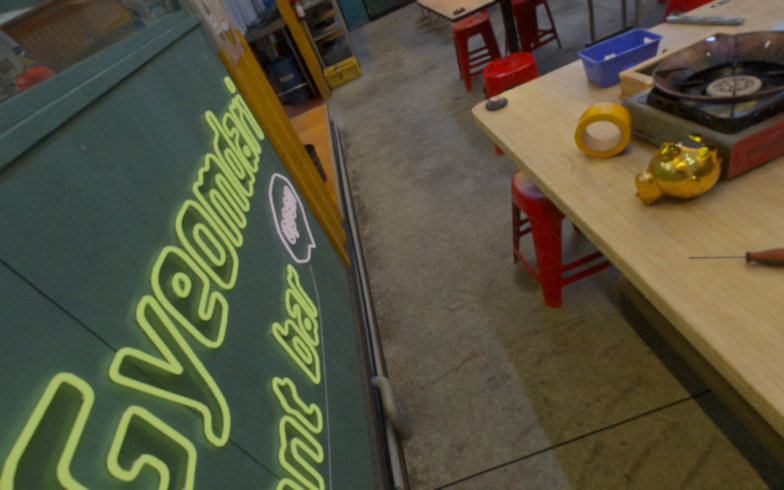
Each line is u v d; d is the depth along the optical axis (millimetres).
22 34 894
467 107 3246
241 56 1489
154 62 856
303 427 838
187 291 629
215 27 1309
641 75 1055
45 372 386
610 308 1530
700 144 738
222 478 555
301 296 1105
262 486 631
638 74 1064
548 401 1362
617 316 1496
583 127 945
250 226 993
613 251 768
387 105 3909
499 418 1379
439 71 4086
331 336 1250
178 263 655
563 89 1290
